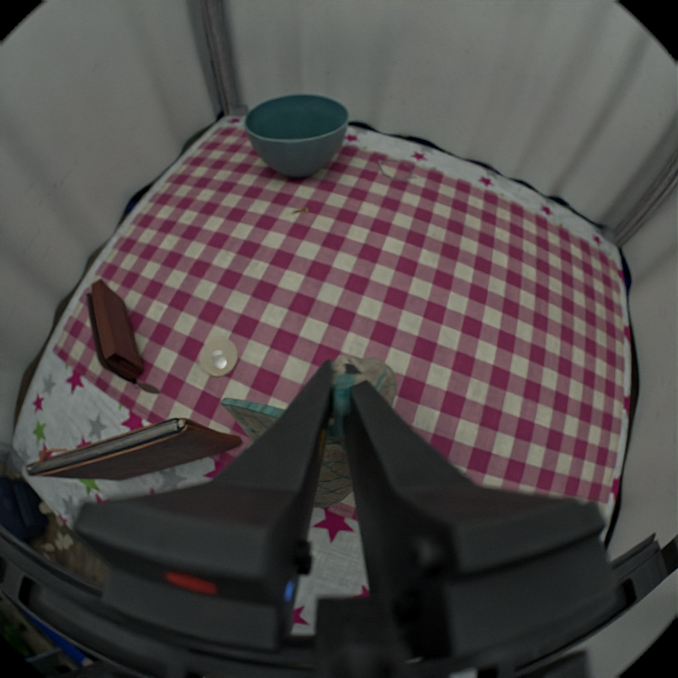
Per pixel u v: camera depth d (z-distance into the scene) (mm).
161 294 468
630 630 127
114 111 382
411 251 497
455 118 525
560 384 416
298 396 81
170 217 530
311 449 62
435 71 455
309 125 551
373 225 516
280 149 446
